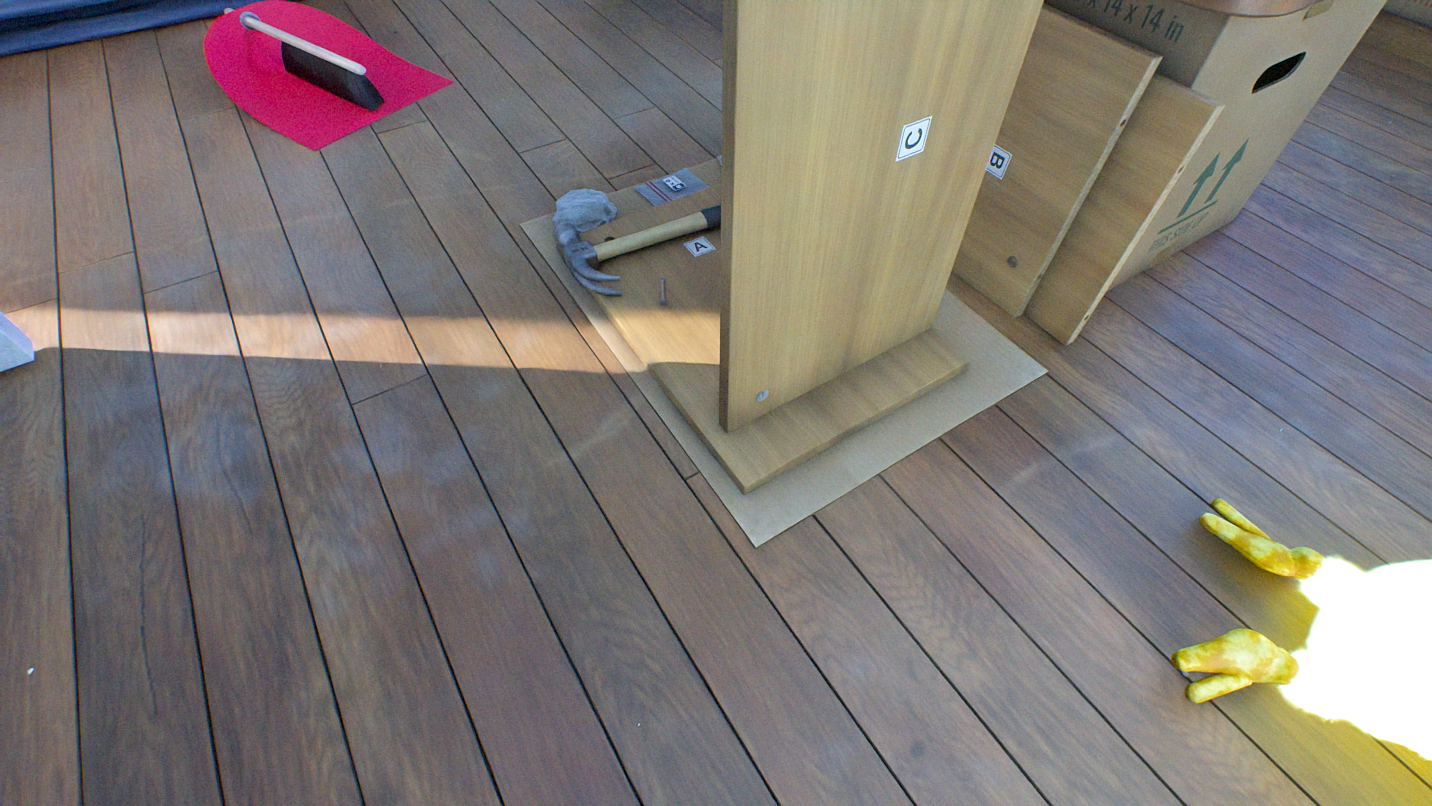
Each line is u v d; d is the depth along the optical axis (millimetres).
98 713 518
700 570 604
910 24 452
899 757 511
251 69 1134
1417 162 1066
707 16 1359
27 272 833
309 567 597
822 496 650
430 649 554
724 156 453
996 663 557
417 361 754
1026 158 732
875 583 599
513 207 940
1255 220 958
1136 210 671
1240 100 689
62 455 665
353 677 539
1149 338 803
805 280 577
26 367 736
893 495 657
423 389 729
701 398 702
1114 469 682
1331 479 680
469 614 573
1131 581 606
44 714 517
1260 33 617
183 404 709
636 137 1062
